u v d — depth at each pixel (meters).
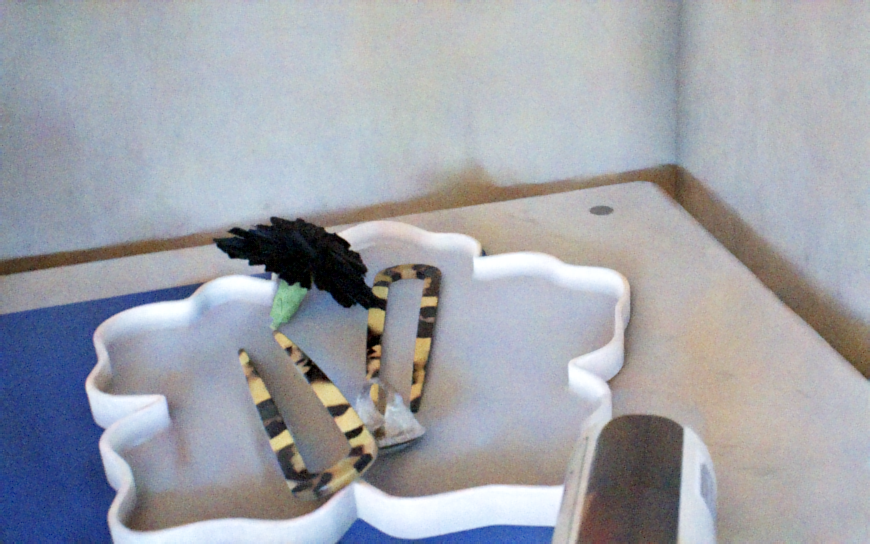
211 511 0.382
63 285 0.549
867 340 0.572
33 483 0.403
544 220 0.617
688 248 0.583
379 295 0.518
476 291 0.530
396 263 0.558
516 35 0.708
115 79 0.633
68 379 0.468
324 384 0.427
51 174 0.641
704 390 0.458
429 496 0.370
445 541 0.373
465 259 0.562
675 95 0.766
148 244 0.677
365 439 0.387
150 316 0.496
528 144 0.741
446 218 0.621
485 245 0.588
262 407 0.426
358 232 0.572
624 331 0.503
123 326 0.489
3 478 0.406
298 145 0.686
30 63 0.614
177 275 0.558
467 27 0.694
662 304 0.526
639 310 0.521
